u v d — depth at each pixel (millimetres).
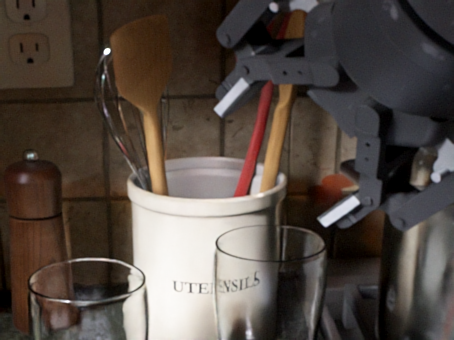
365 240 982
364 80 416
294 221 973
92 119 926
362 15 402
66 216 972
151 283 842
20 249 886
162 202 794
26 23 866
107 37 889
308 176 950
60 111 922
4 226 978
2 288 1013
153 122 771
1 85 893
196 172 891
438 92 405
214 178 891
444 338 715
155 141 779
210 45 891
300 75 469
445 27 370
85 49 894
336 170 950
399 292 744
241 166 880
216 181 892
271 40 501
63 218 973
